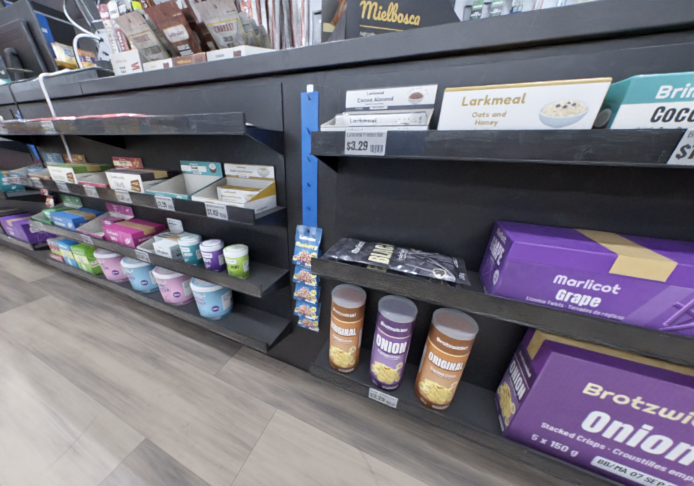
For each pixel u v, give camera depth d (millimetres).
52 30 2481
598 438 383
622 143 242
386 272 410
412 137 316
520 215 402
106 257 862
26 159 1068
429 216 461
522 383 424
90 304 1235
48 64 1448
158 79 592
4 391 799
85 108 767
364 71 420
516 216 404
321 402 784
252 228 662
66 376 854
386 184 472
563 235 344
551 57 323
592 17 290
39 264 1625
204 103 576
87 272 941
